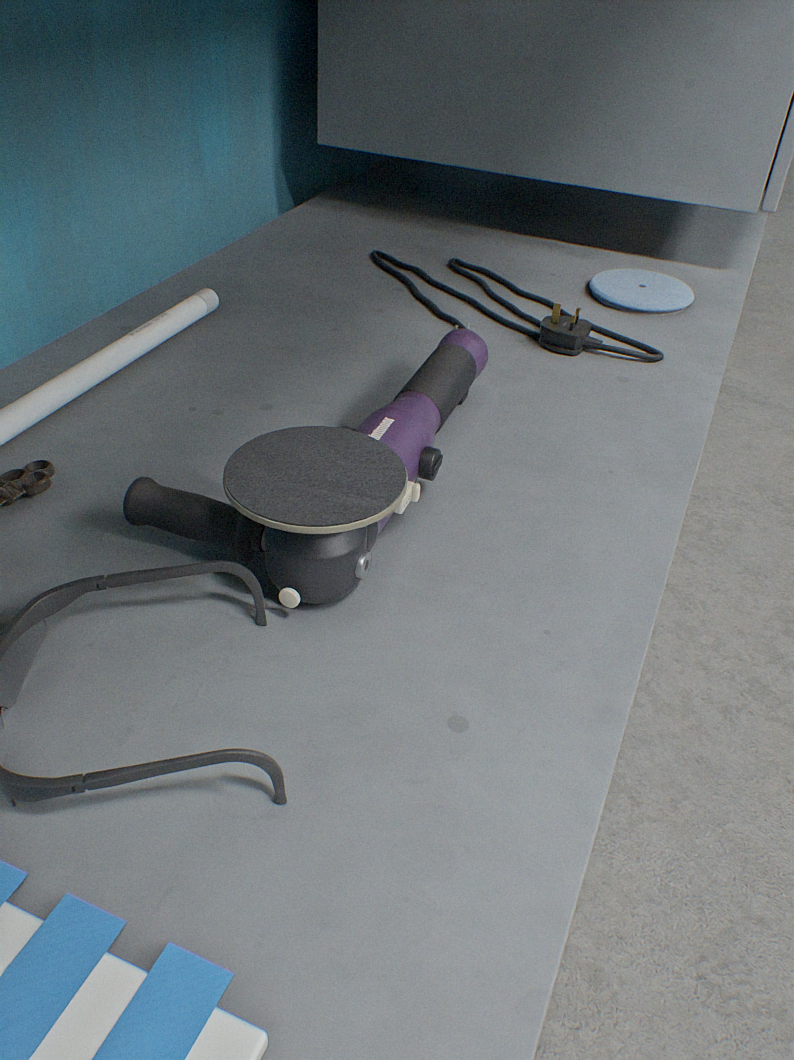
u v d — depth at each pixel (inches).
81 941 16.33
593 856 26.06
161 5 40.59
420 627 24.33
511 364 37.83
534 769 20.62
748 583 36.73
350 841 18.86
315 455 23.55
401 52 46.62
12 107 34.43
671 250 50.77
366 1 45.94
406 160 64.01
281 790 19.06
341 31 47.27
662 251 50.56
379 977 16.57
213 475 29.90
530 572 26.50
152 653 23.06
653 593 25.98
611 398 35.75
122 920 16.69
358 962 16.78
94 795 19.49
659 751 29.35
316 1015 15.97
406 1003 16.21
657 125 43.66
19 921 16.62
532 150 46.67
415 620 24.55
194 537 25.20
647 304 42.48
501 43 44.46
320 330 39.71
